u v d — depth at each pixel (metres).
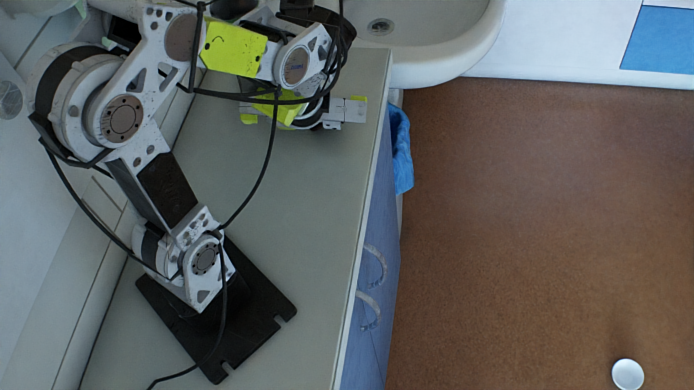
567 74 1.889
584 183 1.670
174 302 0.572
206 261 0.526
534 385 1.350
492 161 1.759
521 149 1.773
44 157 0.511
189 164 0.767
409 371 1.412
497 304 1.486
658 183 1.636
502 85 1.943
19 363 0.503
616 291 1.460
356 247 0.663
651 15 1.565
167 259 0.496
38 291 0.513
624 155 1.711
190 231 0.490
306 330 0.608
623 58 1.729
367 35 1.208
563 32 1.688
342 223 0.681
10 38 0.465
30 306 0.501
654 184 1.636
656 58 1.699
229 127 0.798
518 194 1.677
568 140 1.771
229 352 0.593
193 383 0.587
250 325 0.608
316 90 0.569
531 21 1.676
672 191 1.614
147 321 0.636
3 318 0.465
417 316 1.496
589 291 1.472
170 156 0.433
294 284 0.642
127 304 0.652
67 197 0.550
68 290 0.578
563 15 1.633
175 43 0.374
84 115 0.351
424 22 1.200
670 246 1.513
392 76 0.941
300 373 0.580
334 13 0.580
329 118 0.679
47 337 0.545
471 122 1.862
